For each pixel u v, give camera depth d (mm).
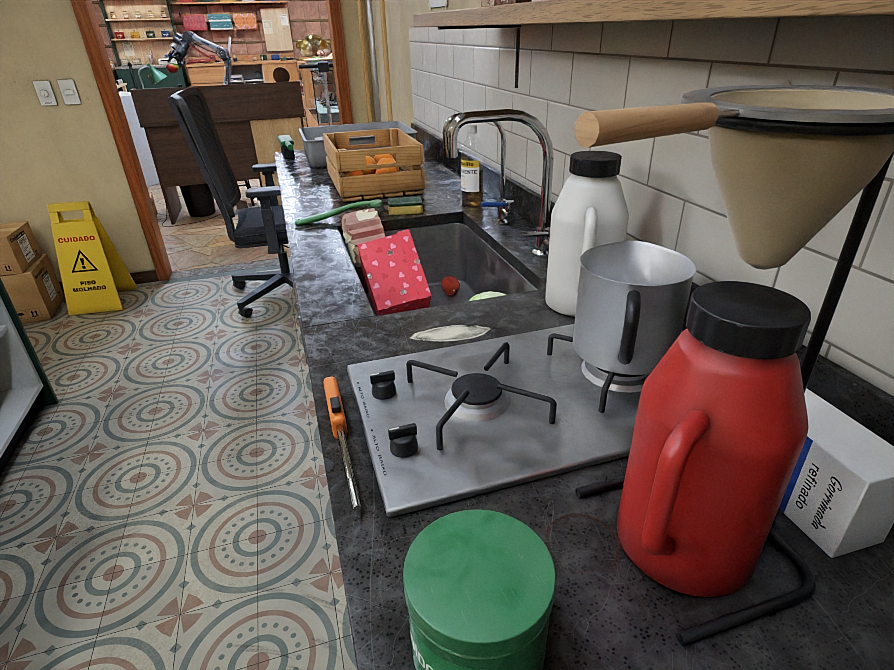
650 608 477
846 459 492
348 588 501
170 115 4030
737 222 368
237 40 9553
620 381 742
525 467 616
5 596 1503
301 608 1451
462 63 1715
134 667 1326
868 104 355
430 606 377
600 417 691
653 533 411
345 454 621
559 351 832
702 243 845
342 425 670
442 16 1133
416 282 1230
